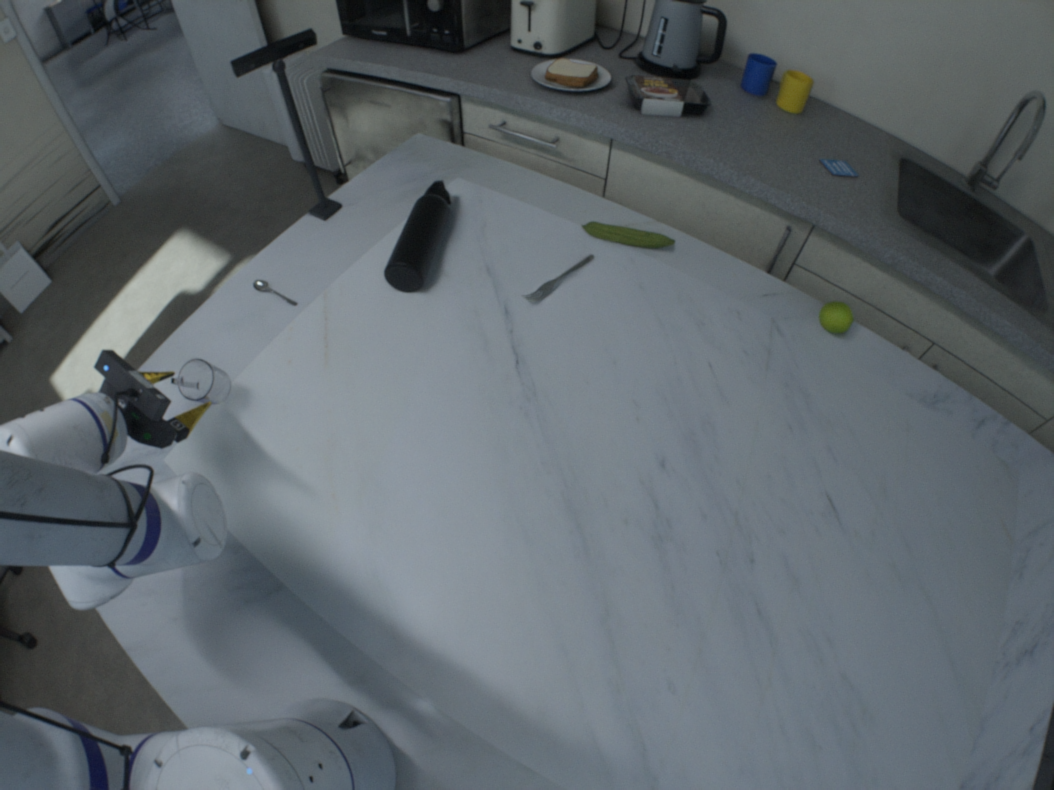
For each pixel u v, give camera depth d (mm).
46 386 1675
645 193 1143
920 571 682
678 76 1124
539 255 999
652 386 849
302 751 392
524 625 653
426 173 1144
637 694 607
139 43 4223
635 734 579
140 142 2722
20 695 1037
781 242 987
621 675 620
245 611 639
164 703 1130
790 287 985
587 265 988
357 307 924
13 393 1650
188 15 1960
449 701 598
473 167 1157
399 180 1130
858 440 805
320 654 619
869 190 935
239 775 313
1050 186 883
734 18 1115
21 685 1056
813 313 951
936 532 715
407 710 589
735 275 993
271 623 634
